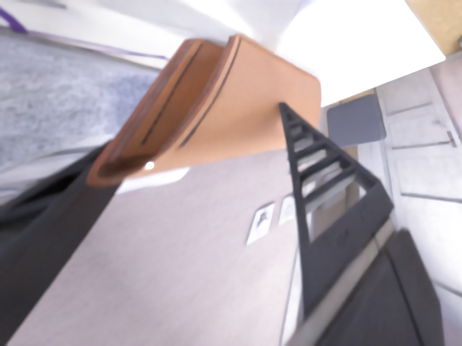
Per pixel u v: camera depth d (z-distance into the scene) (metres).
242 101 0.086
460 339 1.105
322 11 0.092
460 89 1.536
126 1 0.076
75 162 0.065
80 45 0.095
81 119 0.126
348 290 0.051
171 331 0.584
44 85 0.111
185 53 0.087
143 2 0.077
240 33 0.099
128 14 0.081
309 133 0.089
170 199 0.636
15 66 0.097
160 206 0.620
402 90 1.801
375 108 0.758
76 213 0.057
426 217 1.269
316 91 0.164
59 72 0.106
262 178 0.825
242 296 0.684
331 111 0.939
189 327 0.603
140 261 0.575
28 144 0.147
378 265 0.050
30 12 0.078
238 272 0.690
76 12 0.079
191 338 0.602
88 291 0.527
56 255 0.054
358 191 2.311
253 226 0.744
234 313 0.664
